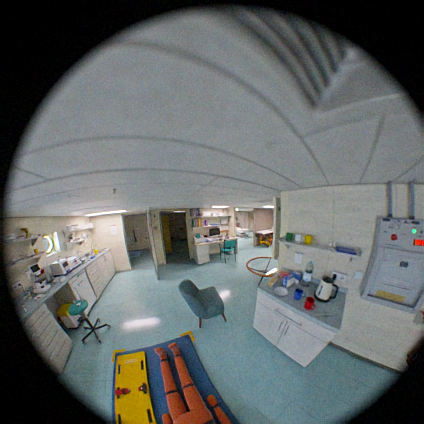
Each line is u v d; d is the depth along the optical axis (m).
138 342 0.820
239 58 0.061
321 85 0.073
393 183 0.275
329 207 0.835
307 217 1.057
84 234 1.631
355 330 0.474
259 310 1.102
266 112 0.201
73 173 0.218
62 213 0.709
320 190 0.884
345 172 0.450
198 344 1.011
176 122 0.226
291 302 0.803
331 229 0.841
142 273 2.761
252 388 0.447
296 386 0.358
